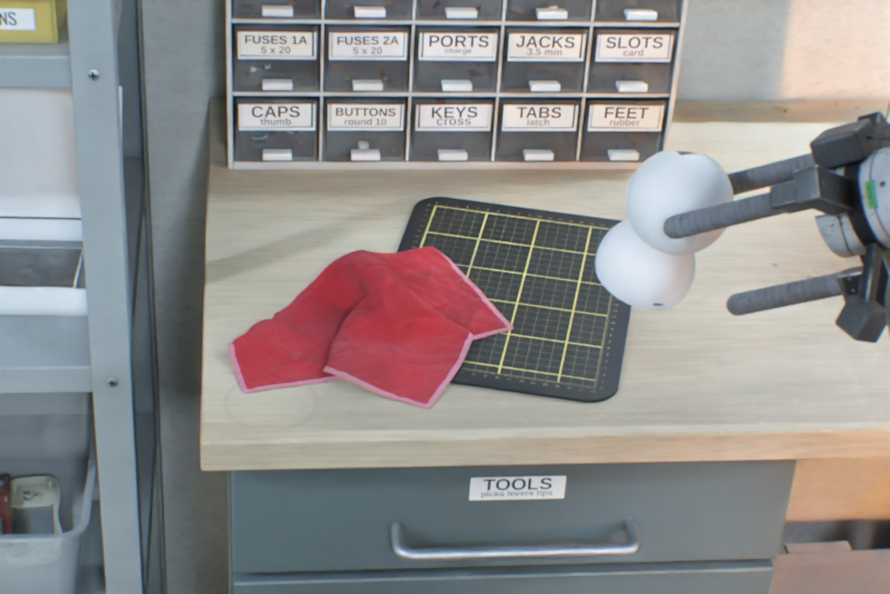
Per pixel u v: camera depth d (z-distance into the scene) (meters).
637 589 1.562
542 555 1.473
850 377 1.511
